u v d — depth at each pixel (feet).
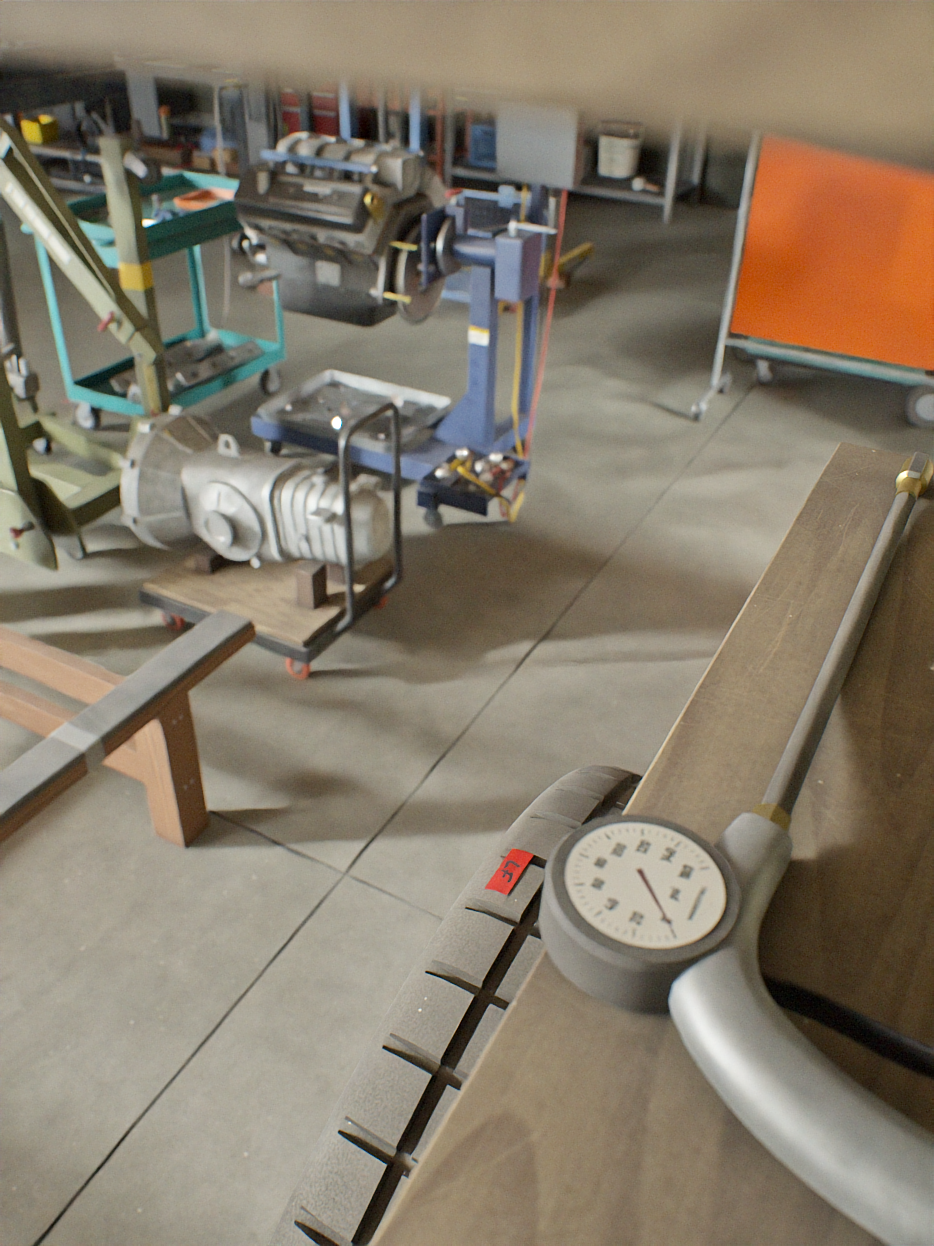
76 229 9.566
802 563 1.840
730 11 0.178
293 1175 5.838
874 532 1.937
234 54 0.228
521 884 1.932
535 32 0.195
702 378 15.806
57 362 15.720
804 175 12.848
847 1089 0.937
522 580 10.996
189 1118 6.094
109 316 9.608
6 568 10.950
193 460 9.447
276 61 0.224
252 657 9.778
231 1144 5.974
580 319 17.903
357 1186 1.618
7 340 10.693
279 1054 6.444
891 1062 1.047
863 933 1.178
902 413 14.887
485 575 11.060
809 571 1.818
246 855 7.768
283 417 12.541
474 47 0.202
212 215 12.564
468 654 9.898
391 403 8.663
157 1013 6.658
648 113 0.194
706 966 1.039
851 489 2.079
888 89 0.173
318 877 7.610
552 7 0.192
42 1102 6.153
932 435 14.286
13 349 10.698
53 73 18.038
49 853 7.738
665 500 12.546
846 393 15.452
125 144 10.062
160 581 9.813
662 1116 0.995
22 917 7.253
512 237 10.594
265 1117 6.110
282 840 7.899
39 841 7.833
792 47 0.176
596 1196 0.932
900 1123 0.915
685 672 9.746
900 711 1.506
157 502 9.487
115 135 10.115
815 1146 0.905
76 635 9.999
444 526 11.900
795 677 1.567
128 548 11.340
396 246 10.914
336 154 10.953
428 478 11.577
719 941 1.061
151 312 11.013
